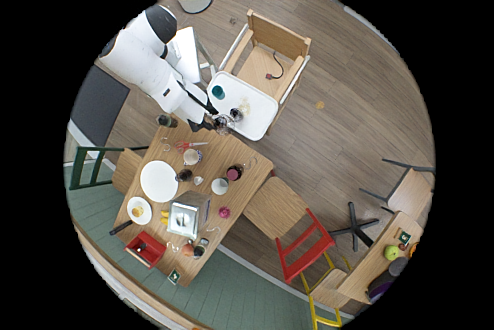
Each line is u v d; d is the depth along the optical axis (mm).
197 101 444
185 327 876
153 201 1028
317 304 1761
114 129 1798
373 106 1526
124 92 1733
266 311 1324
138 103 1735
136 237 992
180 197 847
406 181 1149
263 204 1269
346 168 1621
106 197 1374
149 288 954
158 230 1050
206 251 1034
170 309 872
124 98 1741
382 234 930
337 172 1634
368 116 1543
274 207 1264
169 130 965
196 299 1090
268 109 906
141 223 1039
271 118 897
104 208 1260
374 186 1614
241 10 1527
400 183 1159
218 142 947
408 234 824
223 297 1236
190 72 973
